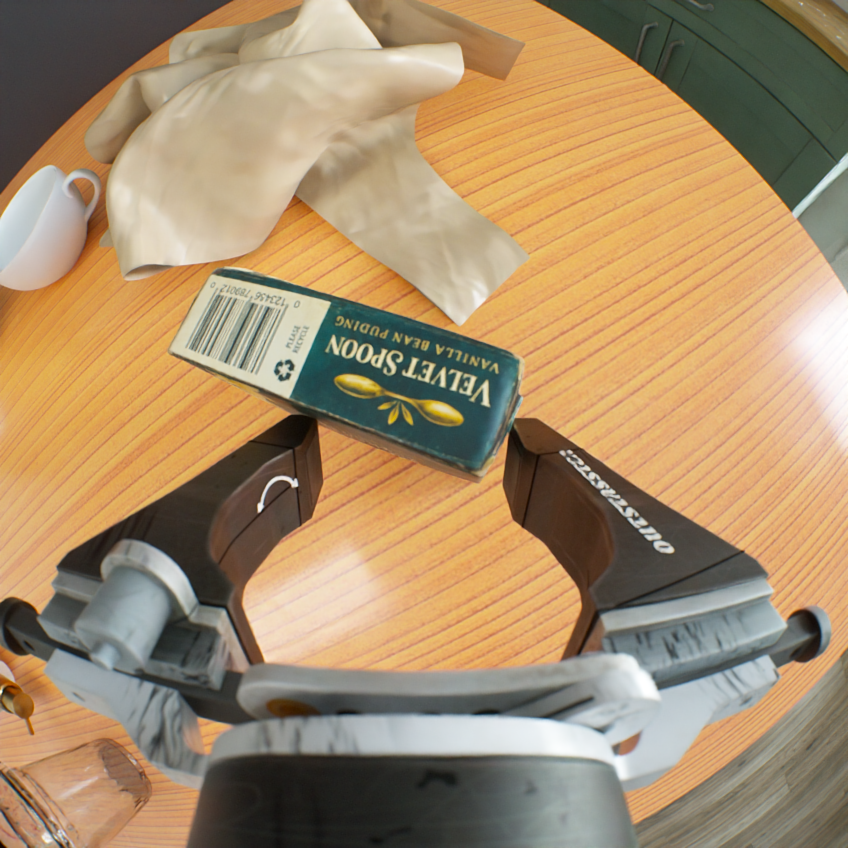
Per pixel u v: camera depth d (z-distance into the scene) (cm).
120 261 16.1
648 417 18.7
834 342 17.9
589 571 9.1
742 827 65.7
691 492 17.9
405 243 21.1
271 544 10.7
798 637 5.4
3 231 20.7
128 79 15.5
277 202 19.4
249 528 9.6
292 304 11.9
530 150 22.0
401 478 19.5
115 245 16.0
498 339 20.2
